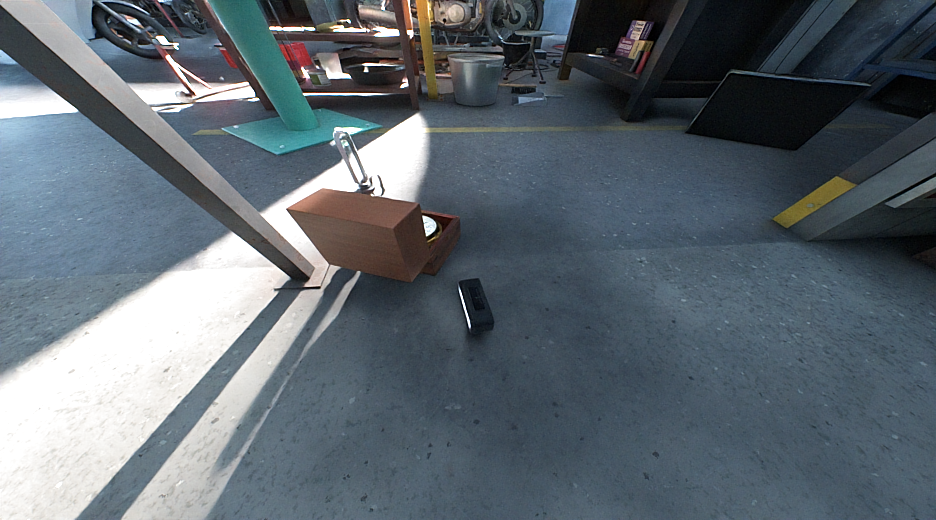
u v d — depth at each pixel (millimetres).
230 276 637
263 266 663
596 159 1172
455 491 364
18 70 2255
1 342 505
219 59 2861
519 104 1775
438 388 461
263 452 391
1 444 392
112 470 373
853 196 683
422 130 1392
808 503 363
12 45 237
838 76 2285
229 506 349
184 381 461
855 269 698
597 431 419
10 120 1376
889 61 1773
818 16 2102
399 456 391
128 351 498
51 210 815
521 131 1412
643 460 393
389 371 481
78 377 462
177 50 3273
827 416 442
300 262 597
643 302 605
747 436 418
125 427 410
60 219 783
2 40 233
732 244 763
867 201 660
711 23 1235
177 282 620
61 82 263
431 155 1167
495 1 2630
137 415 422
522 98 1904
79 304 571
